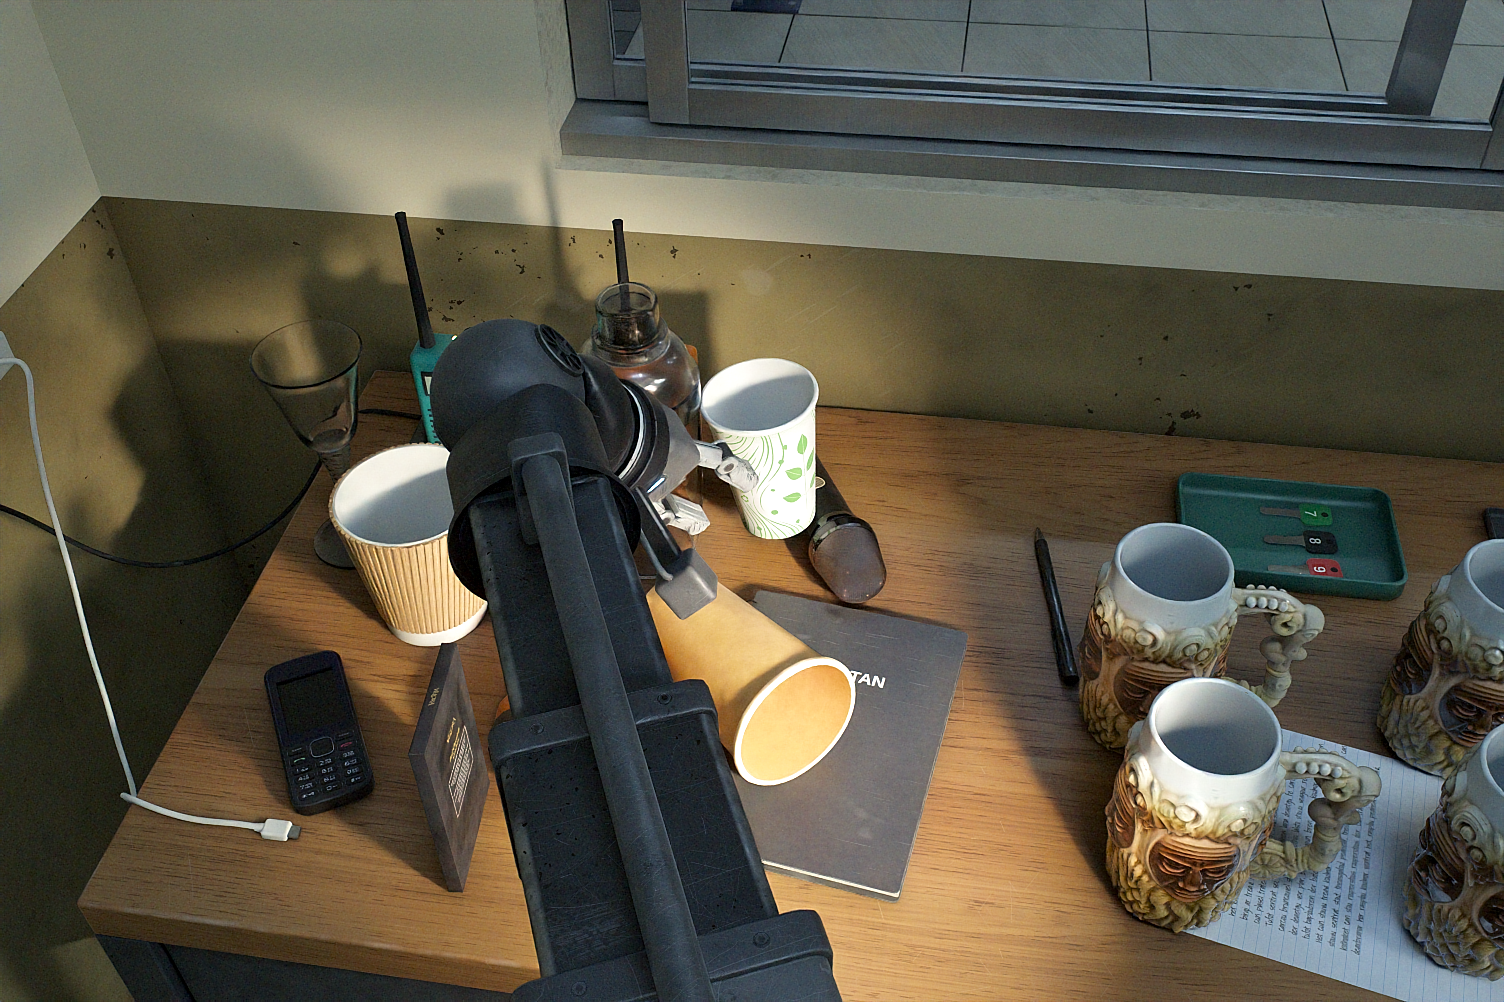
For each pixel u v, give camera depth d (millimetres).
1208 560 876
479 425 655
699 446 824
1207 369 1119
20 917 1163
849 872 864
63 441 1161
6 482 1096
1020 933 845
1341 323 1073
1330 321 1073
